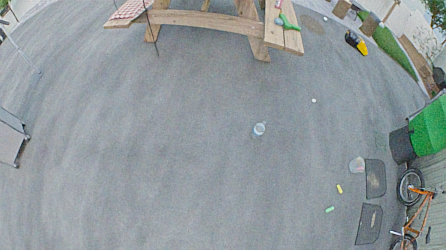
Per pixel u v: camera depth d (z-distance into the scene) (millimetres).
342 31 1907
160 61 1325
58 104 1113
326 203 905
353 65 1539
